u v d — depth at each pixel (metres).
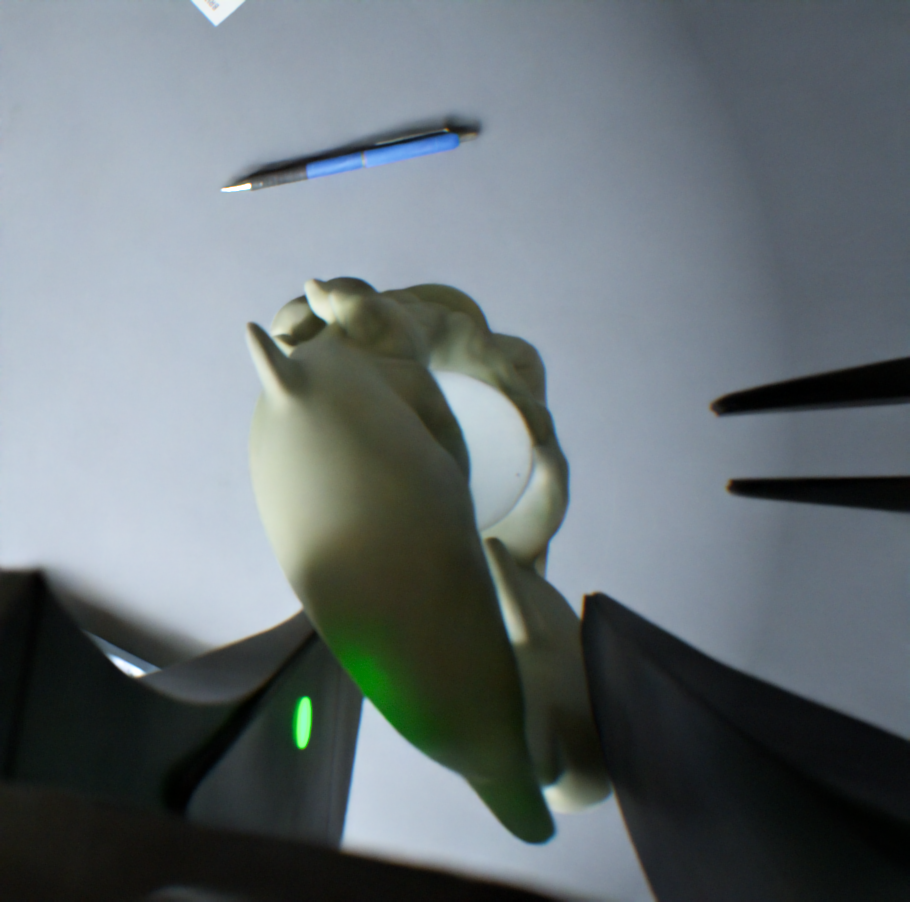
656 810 0.093
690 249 0.404
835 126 0.392
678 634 0.391
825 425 0.380
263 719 0.079
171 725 0.060
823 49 0.398
